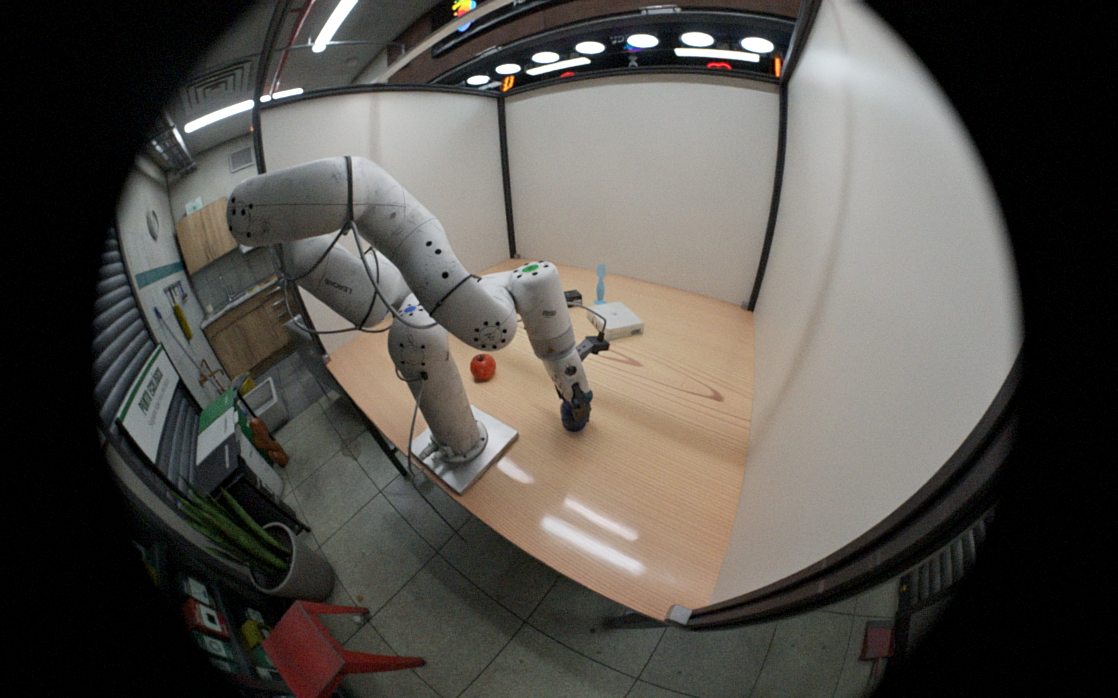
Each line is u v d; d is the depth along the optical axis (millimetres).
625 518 442
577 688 548
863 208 188
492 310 335
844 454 171
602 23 660
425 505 1208
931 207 67
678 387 708
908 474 78
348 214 218
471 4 705
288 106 406
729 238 976
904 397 106
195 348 1083
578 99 955
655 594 325
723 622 185
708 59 1166
